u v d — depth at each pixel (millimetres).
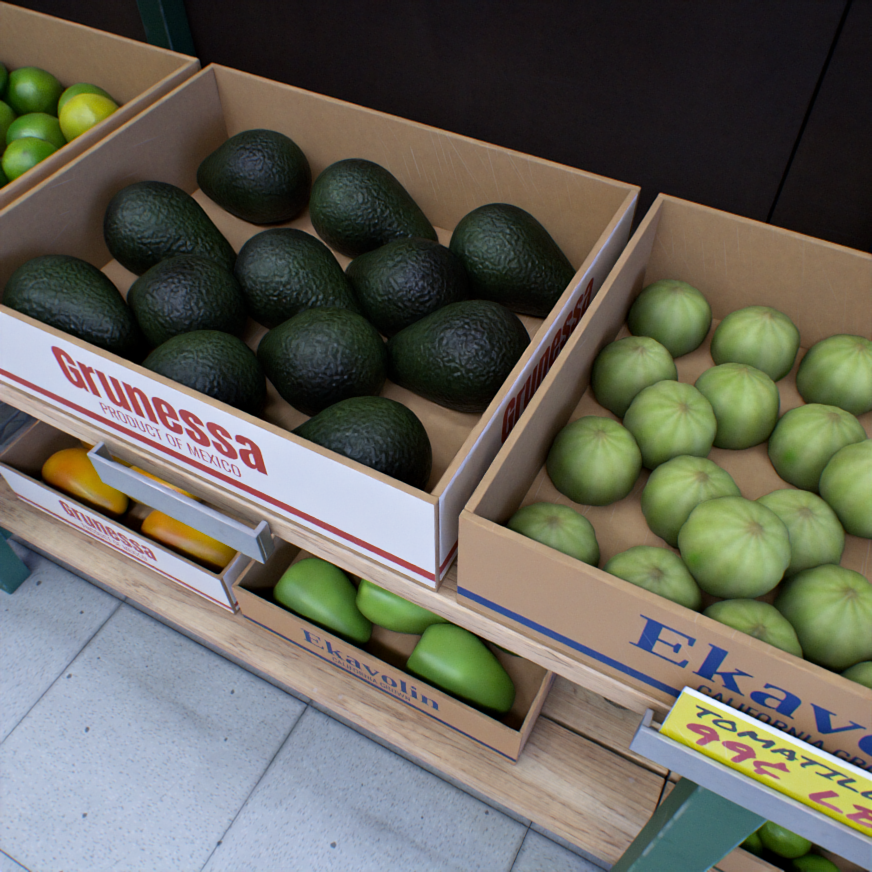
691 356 540
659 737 394
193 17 1023
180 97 603
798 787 369
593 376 500
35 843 930
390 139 588
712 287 545
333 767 982
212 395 447
